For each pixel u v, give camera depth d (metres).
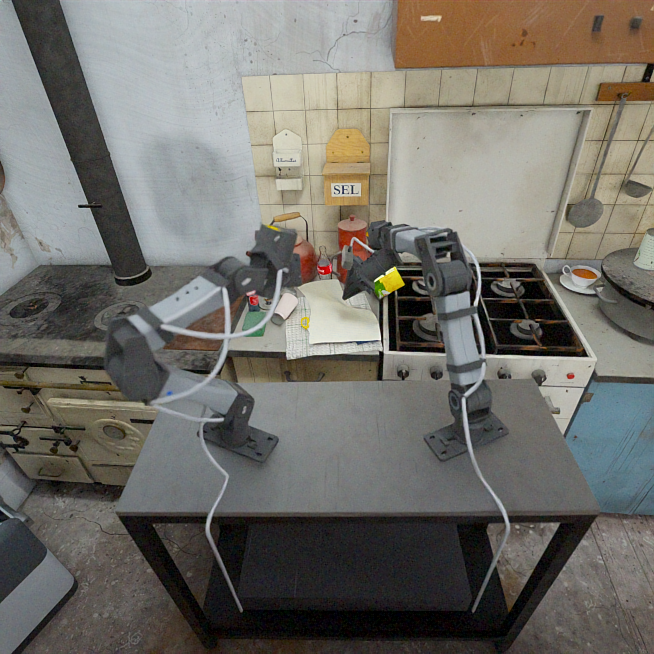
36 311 1.562
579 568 1.534
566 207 1.505
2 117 1.511
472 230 1.526
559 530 0.924
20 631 1.367
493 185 1.429
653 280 1.287
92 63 1.379
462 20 0.856
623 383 1.244
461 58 0.896
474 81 1.302
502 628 1.271
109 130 1.506
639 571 1.516
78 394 1.436
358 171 1.391
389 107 1.370
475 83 1.305
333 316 1.375
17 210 1.738
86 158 1.397
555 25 0.845
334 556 1.367
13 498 1.785
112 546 1.671
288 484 0.902
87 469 1.721
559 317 1.337
